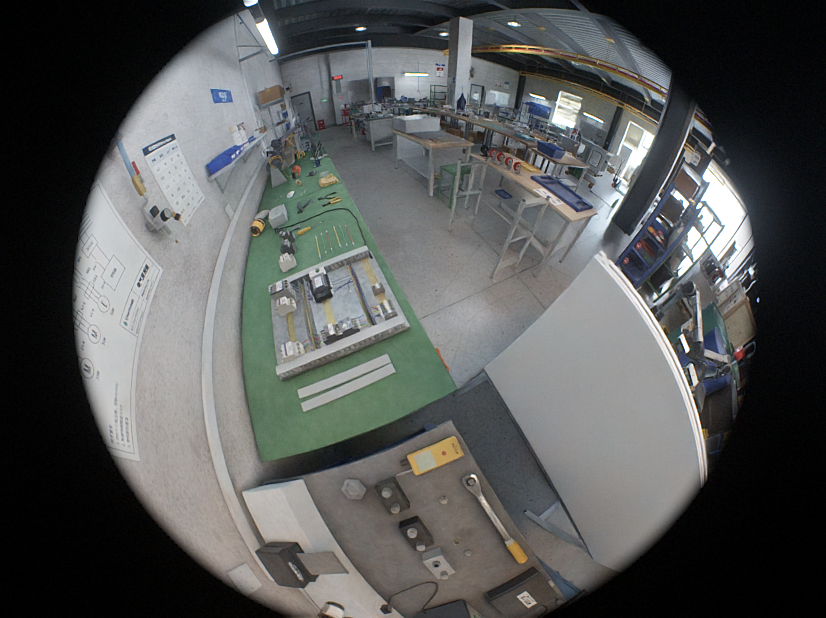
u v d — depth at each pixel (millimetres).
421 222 2393
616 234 2605
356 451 1123
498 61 6053
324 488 406
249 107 1173
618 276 194
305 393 621
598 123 5341
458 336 1604
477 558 260
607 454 217
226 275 761
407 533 302
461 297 1805
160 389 214
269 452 485
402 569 244
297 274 844
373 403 622
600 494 213
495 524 324
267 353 699
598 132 5690
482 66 6336
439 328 1643
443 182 2671
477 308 1743
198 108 357
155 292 282
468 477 426
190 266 486
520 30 2419
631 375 178
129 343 148
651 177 1593
